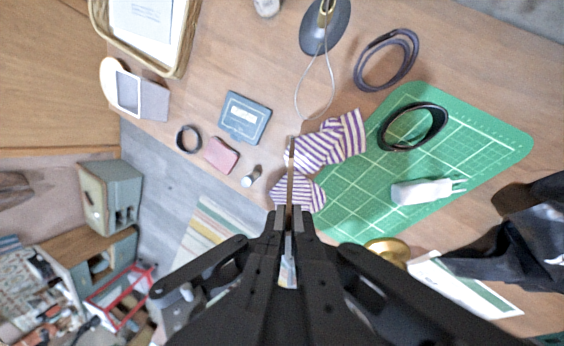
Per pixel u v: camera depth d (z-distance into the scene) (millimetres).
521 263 256
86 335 3168
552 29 183
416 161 275
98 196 1387
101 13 364
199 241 1775
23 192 1075
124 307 3127
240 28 295
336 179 334
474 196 267
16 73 867
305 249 74
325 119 302
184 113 409
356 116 280
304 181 351
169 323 63
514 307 307
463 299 336
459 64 219
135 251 2461
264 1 237
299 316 51
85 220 1772
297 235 83
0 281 1399
